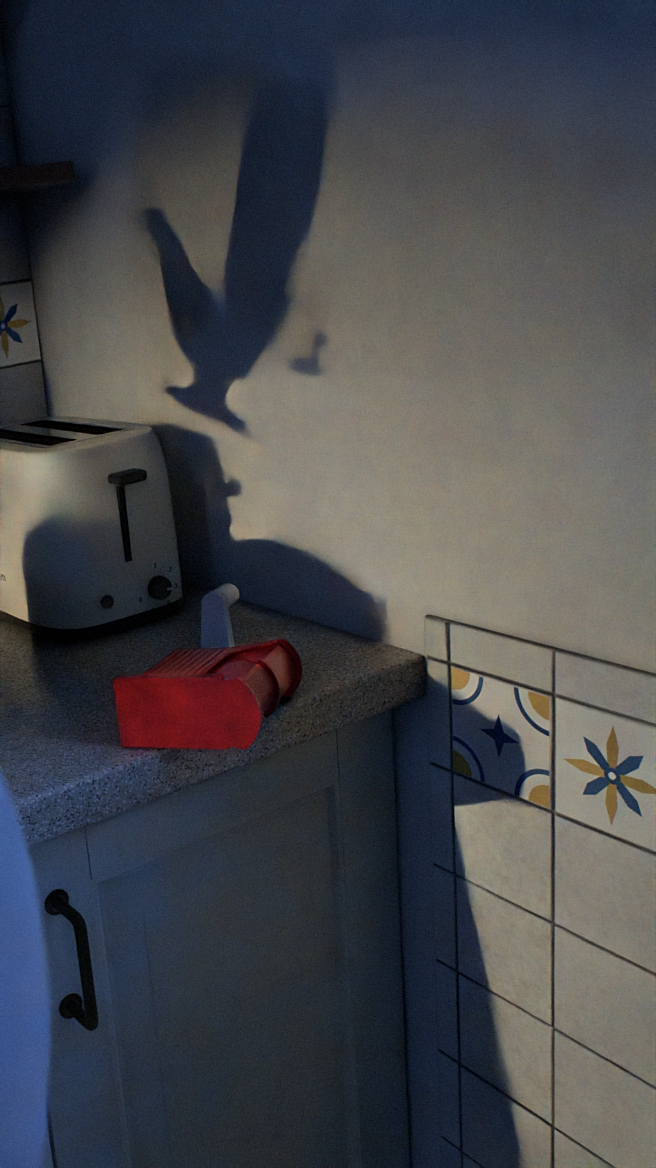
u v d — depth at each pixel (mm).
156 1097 1013
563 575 860
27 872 237
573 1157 986
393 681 986
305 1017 1078
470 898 1019
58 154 1318
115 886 951
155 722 878
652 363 759
